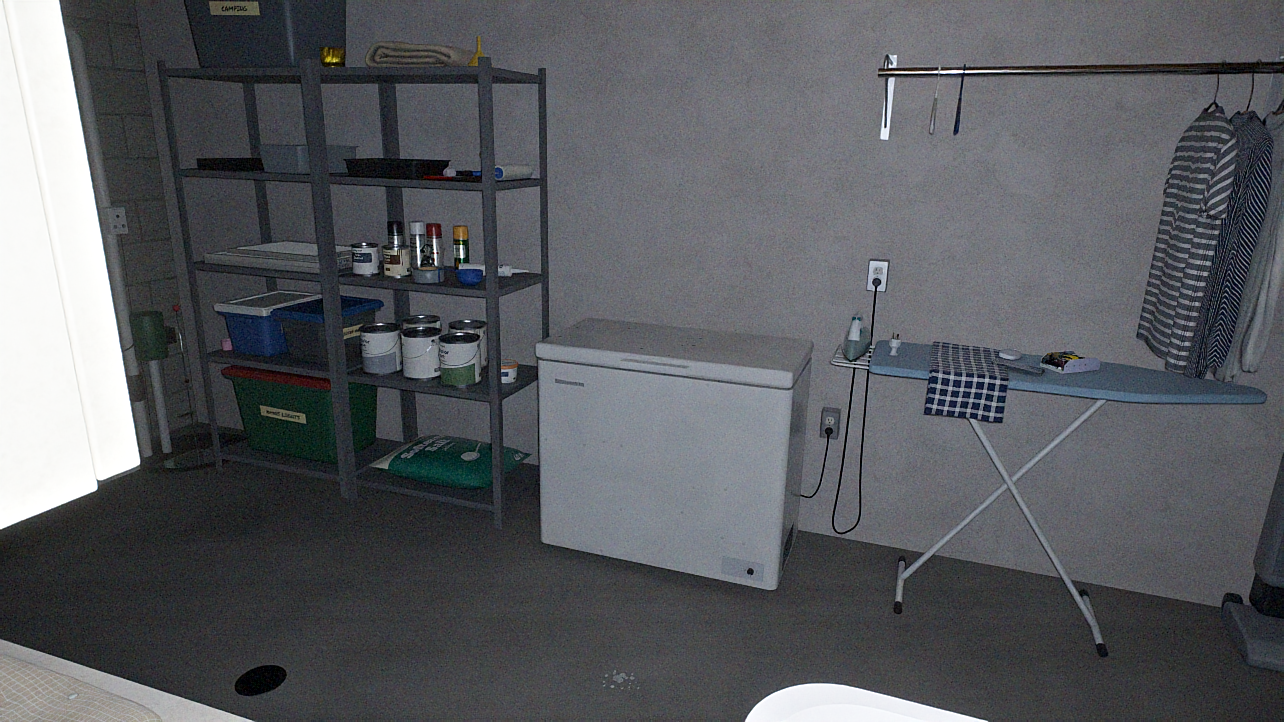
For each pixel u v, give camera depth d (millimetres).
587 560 3040
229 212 3940
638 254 3246
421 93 3400
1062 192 2663
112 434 312
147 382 4091
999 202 2736
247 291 4033
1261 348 2147
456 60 2899
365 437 3777
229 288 4070
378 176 3124
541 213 3330
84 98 3423
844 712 574
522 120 3270
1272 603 2617
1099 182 2619
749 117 2952
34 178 273
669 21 2963
